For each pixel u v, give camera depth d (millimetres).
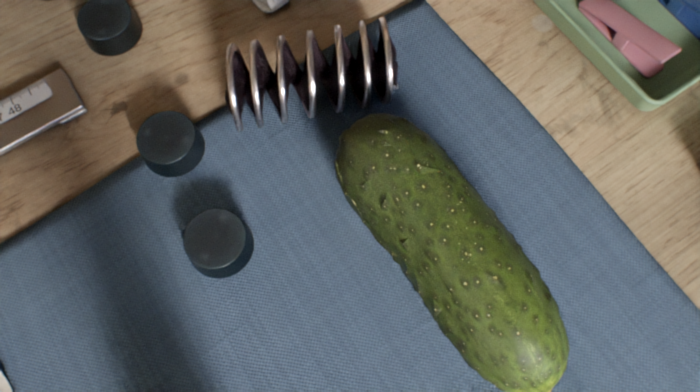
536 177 303
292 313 281
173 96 324
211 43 336
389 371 271
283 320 280
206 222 283
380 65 293
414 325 278
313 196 302
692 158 307
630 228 294
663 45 306
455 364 272
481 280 238
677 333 275
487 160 307
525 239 292
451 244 244
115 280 288
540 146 309
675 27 330
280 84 281
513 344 234
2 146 308
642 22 316
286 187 303
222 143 312
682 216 296
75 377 273
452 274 244
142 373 273
